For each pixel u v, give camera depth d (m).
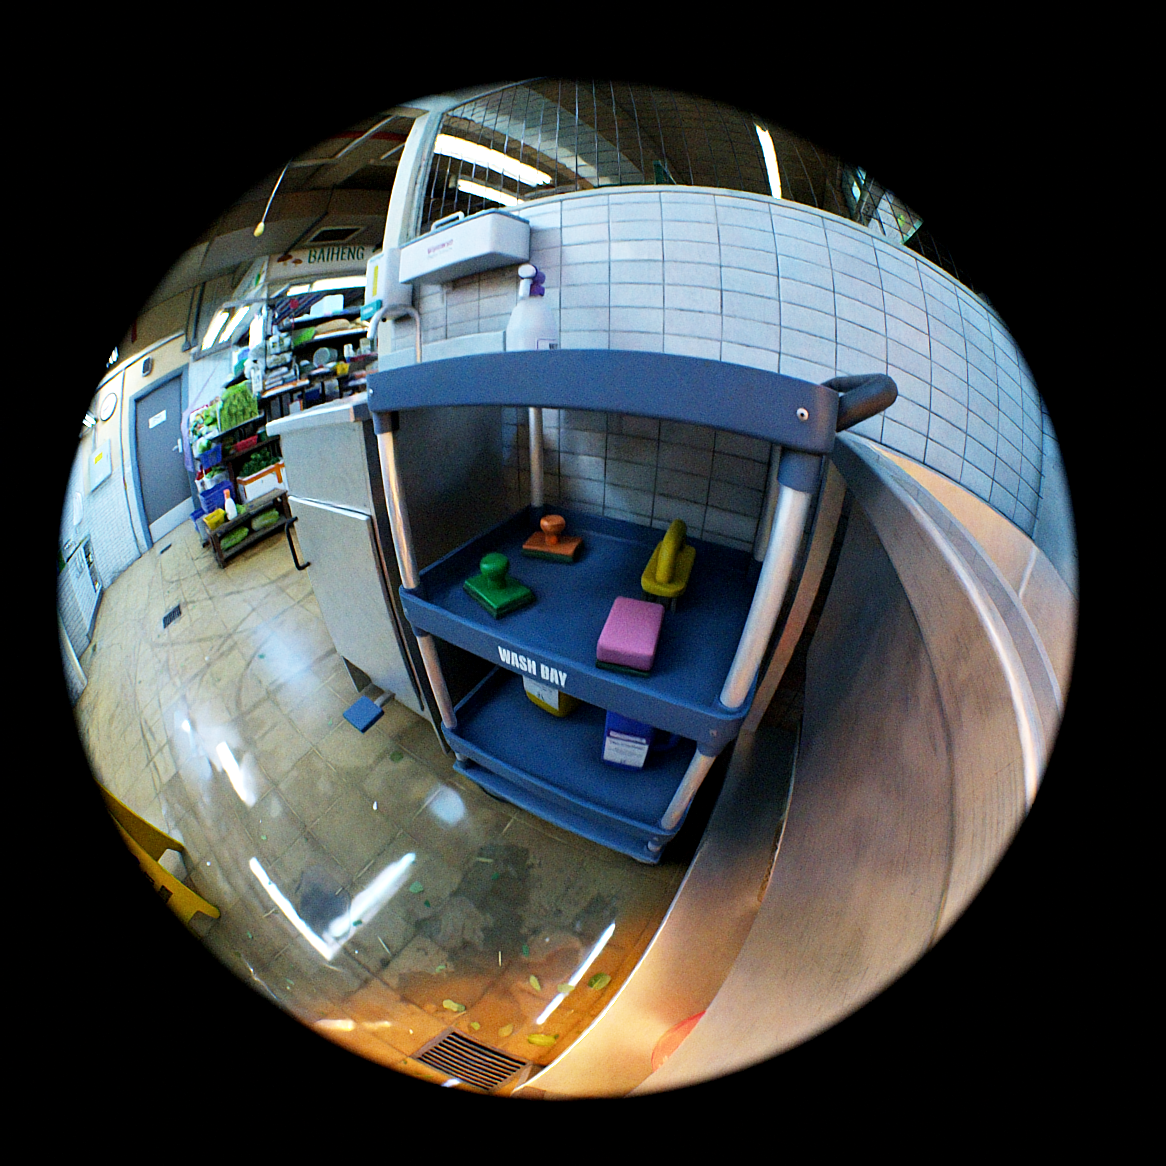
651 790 0.623
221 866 0.424
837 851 0.167
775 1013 0.063
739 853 0.509
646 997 0.284
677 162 1.488
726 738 0.360
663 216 0.399
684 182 1.925
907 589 0.133
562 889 0.644
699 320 0.499
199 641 1.195
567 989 0.413
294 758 0.845
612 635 0.447
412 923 0.522
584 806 0.567
